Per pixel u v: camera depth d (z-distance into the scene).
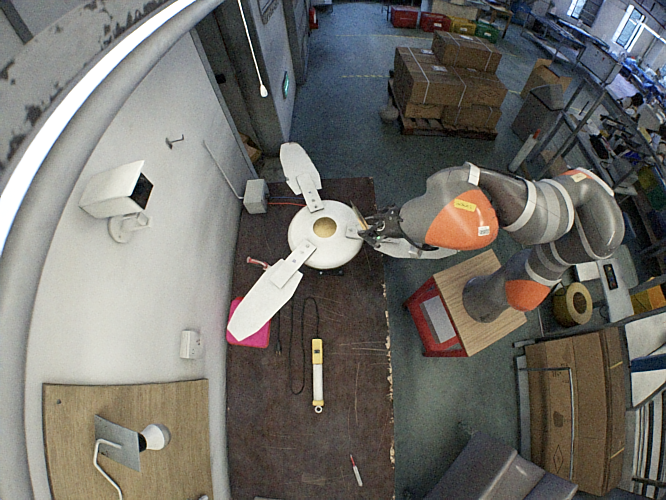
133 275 0.507
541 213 0.376
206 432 0.680
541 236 0.397
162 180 0.627
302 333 0.978
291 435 0.816
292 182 0.876
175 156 0.684
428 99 2.165
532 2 4.031
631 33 3.357
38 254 0.068
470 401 1.505
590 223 0.379
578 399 0.976
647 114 0.976
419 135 2.550
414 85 2.029
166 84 0.581
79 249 0.346
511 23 4.964
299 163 0.914
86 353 0.330
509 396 1.478
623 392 0.757
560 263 0.529
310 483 0.728
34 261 0.065
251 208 1.174
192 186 0.798
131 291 0.495
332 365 0.926
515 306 0.740
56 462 0.166
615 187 1.245
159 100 0.564
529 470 0.890
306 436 0.813
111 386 0.361
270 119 2.047
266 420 0.842
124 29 0.092
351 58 3.364
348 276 1.070
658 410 0.635
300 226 0.808
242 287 1.070
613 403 0.750
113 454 0.264
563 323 1.606
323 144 2.535
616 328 0.929
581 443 0.828
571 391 0.945
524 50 3.929
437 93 2.087
